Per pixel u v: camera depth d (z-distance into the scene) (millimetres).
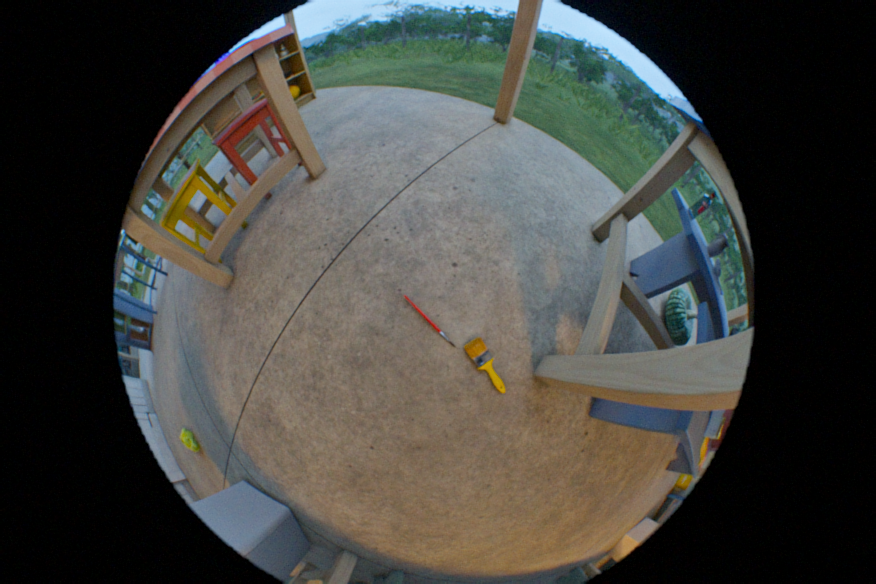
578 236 626
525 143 769
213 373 453
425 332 532
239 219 470
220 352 481
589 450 425
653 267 437
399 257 584
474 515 376
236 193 460
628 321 545
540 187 680
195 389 409
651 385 135
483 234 609
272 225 620
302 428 445
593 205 680
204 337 488
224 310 526
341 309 542
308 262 578
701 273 180
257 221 630
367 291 557
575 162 764
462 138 749
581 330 537
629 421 284
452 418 475
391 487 409
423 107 850
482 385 499
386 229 607
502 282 570
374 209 628
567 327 539
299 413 458
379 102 890
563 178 710
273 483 356
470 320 542
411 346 522
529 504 378
